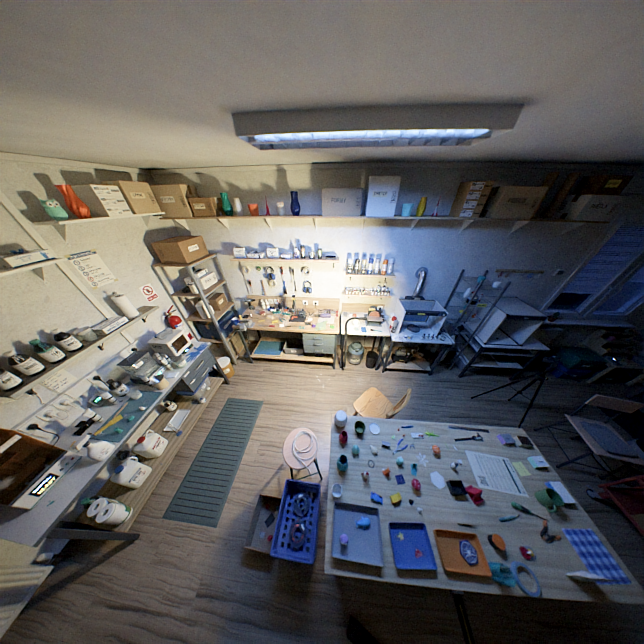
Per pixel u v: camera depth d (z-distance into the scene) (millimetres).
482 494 1034
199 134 927
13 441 913
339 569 824
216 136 964
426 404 2417
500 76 485
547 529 909
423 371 2881
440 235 2056
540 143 1057
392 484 1082
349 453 1220
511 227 1938
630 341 2506
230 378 2790
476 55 414
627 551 1332
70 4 282
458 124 673
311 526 1274
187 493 1676
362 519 944
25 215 1131
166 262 1996
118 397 1588
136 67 440
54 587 1220
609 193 1498
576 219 1623
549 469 1122
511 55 409
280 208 1869
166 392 1636
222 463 1877
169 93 559
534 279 2264
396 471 1135
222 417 2282
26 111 607
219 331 2534
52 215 1167
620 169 1547
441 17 325
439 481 1086
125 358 1597
